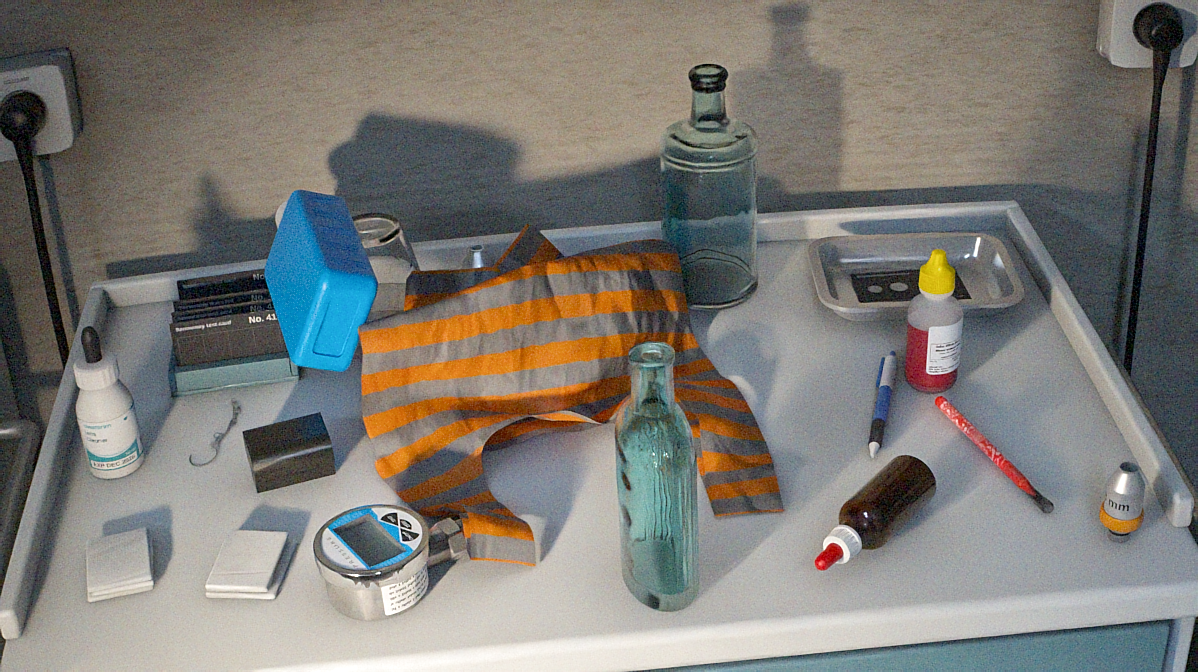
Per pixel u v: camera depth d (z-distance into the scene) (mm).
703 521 1193
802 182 1520
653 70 1431
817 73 1454
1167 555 1168
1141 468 1240
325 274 1198
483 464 1244
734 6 1403
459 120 1433
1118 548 1173
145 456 1258
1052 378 1329
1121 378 1290
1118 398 1272
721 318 1392
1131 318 1593
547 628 1111
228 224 1459
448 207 1485
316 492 1221
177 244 1462
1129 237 1600
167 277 1419
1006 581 1146
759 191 1520
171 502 1215
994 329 1382
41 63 1300
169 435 1278
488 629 1111
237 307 1309
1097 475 1235
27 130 1304
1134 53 1438
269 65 1371
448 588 1141
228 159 1419
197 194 1435
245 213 1455
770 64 1442
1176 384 1716
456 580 1147
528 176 1478
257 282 1354
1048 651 1173
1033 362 1346
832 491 1218
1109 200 1572
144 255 1463
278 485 1223
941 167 1529
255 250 1480
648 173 1493
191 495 1221
